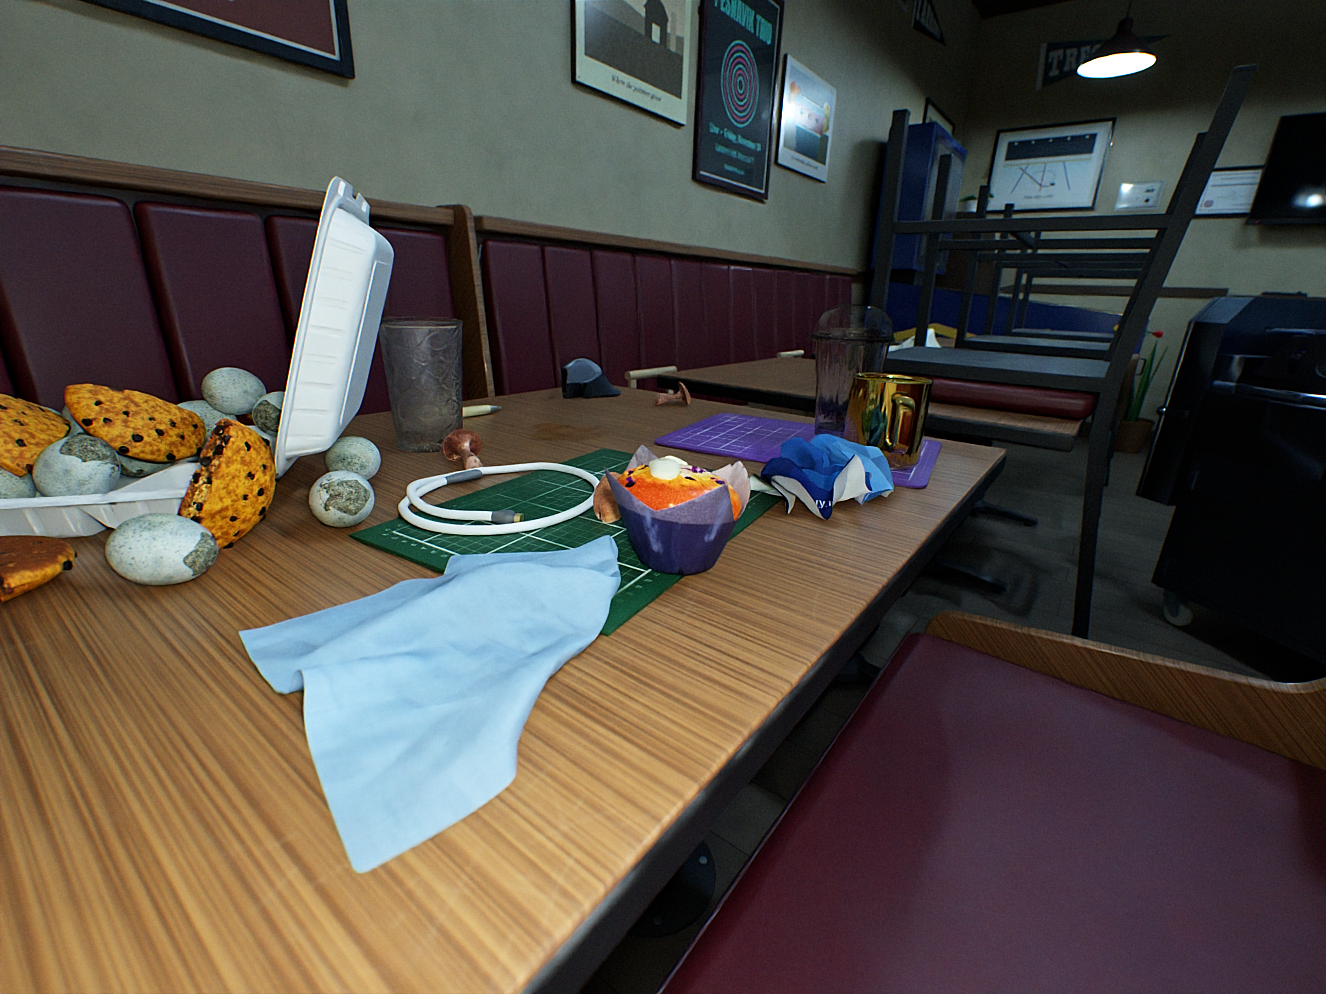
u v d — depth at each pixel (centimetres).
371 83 117.9
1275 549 154.8
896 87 324.8
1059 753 62.4
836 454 52.6
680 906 92.7
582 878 18.2
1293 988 41.5
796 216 267.7
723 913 45.5
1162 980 41.6
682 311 201.3
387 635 28.2
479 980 15.4
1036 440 87.5
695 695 26.6
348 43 111.5
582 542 41.2
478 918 16.9
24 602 31.9
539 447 66.2
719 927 44.3
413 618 28.8
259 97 104.3
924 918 45.2
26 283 81.2
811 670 29.3
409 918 16.8
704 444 68.9
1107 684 73.9
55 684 25.7
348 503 40.3
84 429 44.3
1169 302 392.3
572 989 17.2
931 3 336.7
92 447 38.2
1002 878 48.6
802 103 246.6
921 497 54.5
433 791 20.7
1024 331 234.8
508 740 22.3
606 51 160.1
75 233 84.4
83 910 16.7
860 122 298.7
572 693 26.4
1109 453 184.6
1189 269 382.9
